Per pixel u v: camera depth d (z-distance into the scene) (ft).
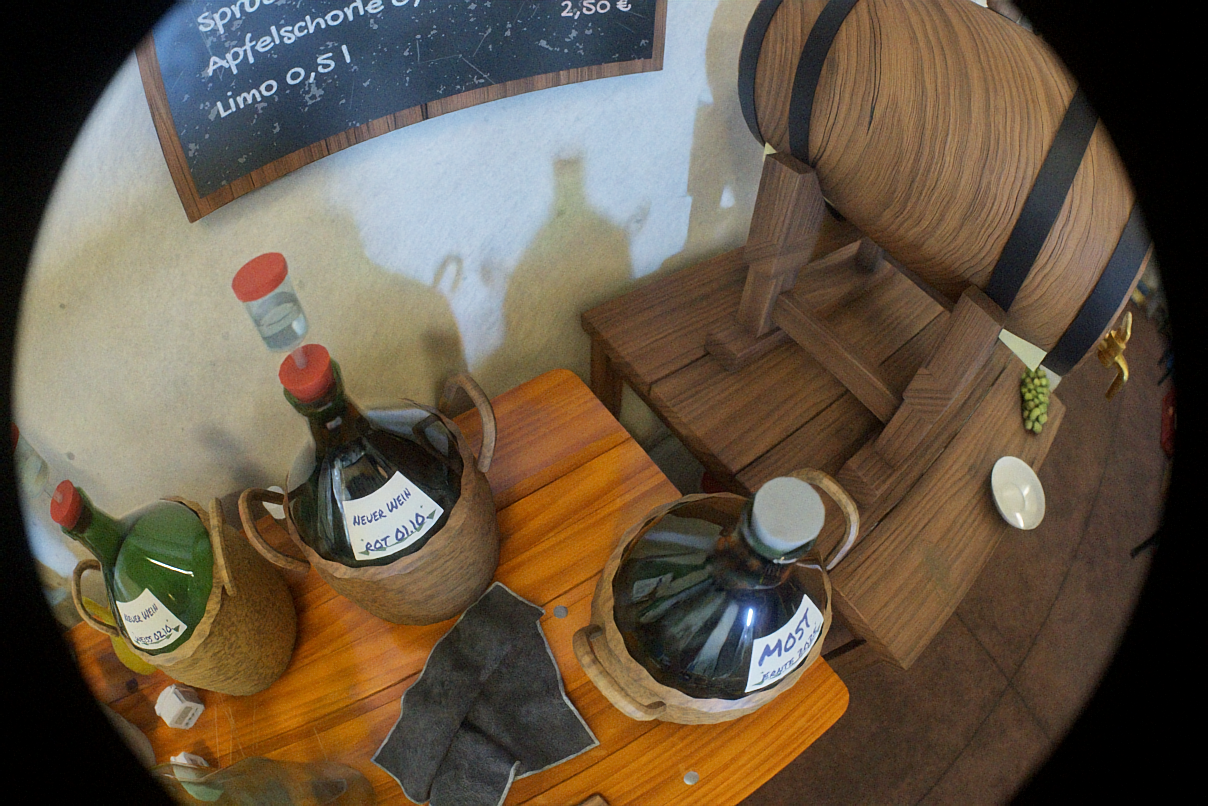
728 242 3.023
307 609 1.734
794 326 2.139
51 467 1.205
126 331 1.240
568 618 1.787
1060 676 3.275
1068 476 4.883
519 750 1.424
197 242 1.266
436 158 1.635
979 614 3.952
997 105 0.918
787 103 1.556
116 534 0.960
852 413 2.234
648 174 2.265
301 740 1.397
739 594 1.019
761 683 1.077
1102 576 3.907
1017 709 3.194
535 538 1.978
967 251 1.245
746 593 1.012
